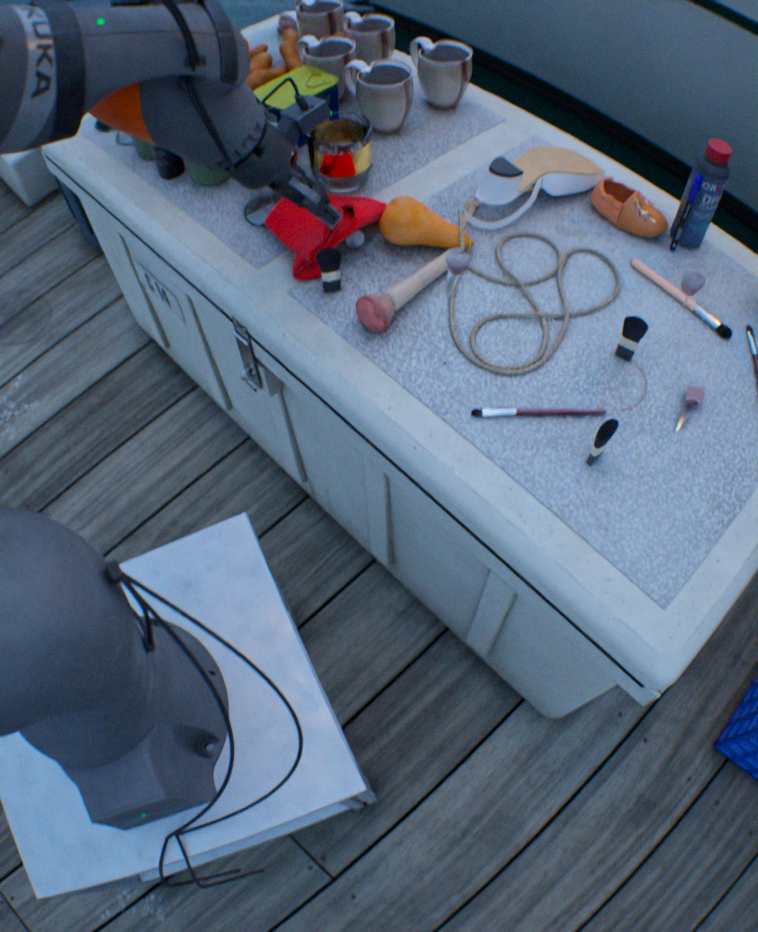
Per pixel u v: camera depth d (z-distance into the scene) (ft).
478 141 3.368
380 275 2.904
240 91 2.073
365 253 2.968
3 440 4.844
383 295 2.685
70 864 2.253
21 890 3.329
